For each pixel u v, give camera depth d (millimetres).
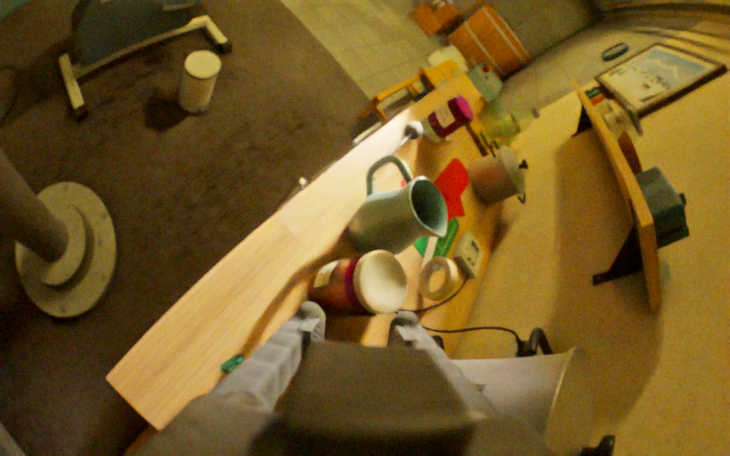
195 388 273
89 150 839
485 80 2795
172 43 1219
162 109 1118
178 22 1075
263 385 94
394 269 349
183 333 290
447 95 942
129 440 593
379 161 443
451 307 596
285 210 435
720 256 166
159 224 998
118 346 735
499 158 753
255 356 116
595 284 403
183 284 994
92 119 864
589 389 156
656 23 852
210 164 1217
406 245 437
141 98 1053
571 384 136
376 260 336
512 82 3047
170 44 1209
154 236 971
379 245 437
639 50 871
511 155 761
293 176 1479
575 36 2676
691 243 243
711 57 281
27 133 594
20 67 514
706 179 253
